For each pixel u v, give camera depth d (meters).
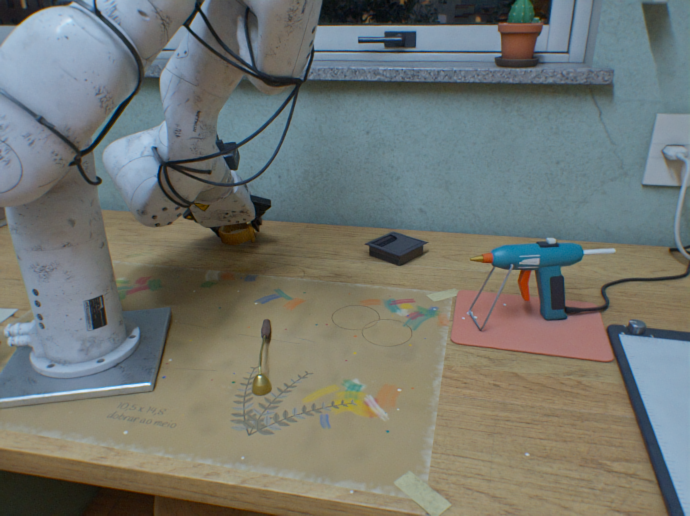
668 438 0.556
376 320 0.784
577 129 0.972
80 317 0.639
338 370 0.678
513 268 0.731
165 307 0.822
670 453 0.538
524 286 0.750
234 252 1.002
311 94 1.039
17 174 0.497
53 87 0.471
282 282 0.892
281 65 0.635
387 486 0.515
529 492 0.508
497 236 1.058
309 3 0.575
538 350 0.707
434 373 0.670
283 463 0.542
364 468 0.535
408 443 0.565
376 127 1.040
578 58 0.992
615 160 0.980
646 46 0.900
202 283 0.891
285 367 0.684
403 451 0.555
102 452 0.559
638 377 0.646
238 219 0.972
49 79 0.468
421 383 0.653
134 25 0.530
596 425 0.587
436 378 0.661
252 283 0.889
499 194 1.046
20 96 0.470
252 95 1.063
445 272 0.920
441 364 0.687
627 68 0.918
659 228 1.013
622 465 0.537
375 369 0.679
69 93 0.476
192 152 0.719
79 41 0.464
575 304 0.813
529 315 0.786
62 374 0.646
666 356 0.683
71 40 0.463
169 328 0.769
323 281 0.893
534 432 0.579
